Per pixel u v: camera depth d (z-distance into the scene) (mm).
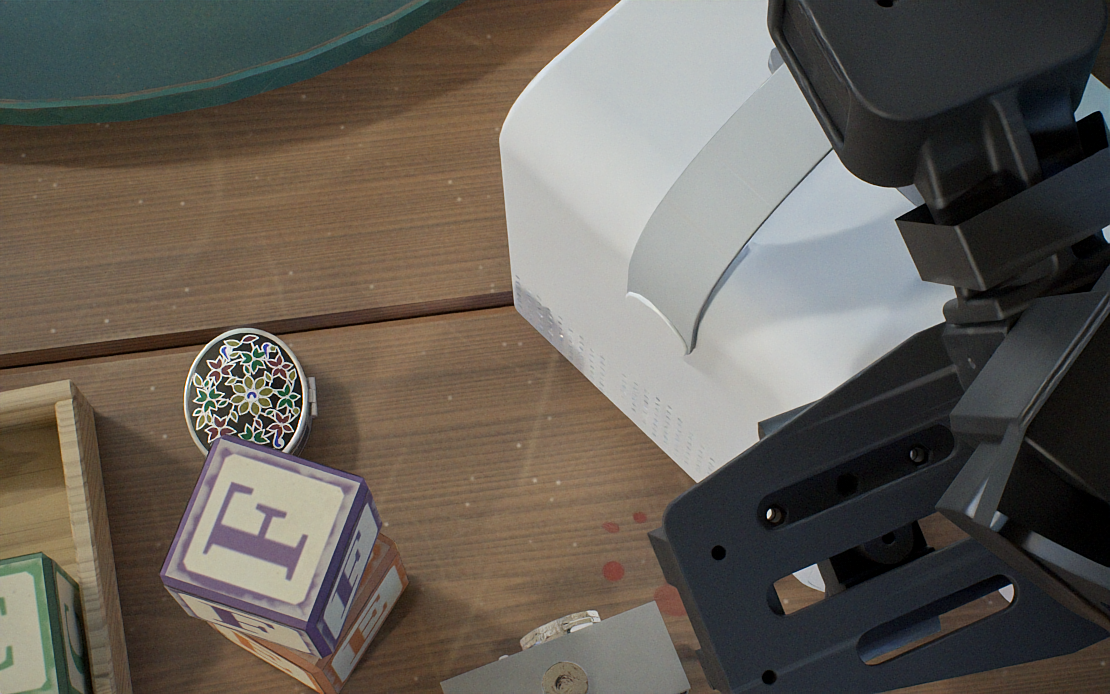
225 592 543
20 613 577
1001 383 345
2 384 649
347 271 662
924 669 393
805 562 390
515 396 649
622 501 639
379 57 687
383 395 649
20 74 678
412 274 662
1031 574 345
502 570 631
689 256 484
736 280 491
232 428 630
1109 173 360
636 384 587
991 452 341
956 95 356
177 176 672
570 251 540
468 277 662
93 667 592
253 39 683
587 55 507
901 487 393
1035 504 334
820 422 391
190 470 640
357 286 661
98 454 639
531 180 521
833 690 390
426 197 671
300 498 551
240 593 543
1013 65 358
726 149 475
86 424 629
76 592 610
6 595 578
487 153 676
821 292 488
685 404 562
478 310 661
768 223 494
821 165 499
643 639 589
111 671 593
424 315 662
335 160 675
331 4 688
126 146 676
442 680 620
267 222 668
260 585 544
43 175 672
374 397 649
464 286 661
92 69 679
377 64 686
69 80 678
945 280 371
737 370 504
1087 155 388
